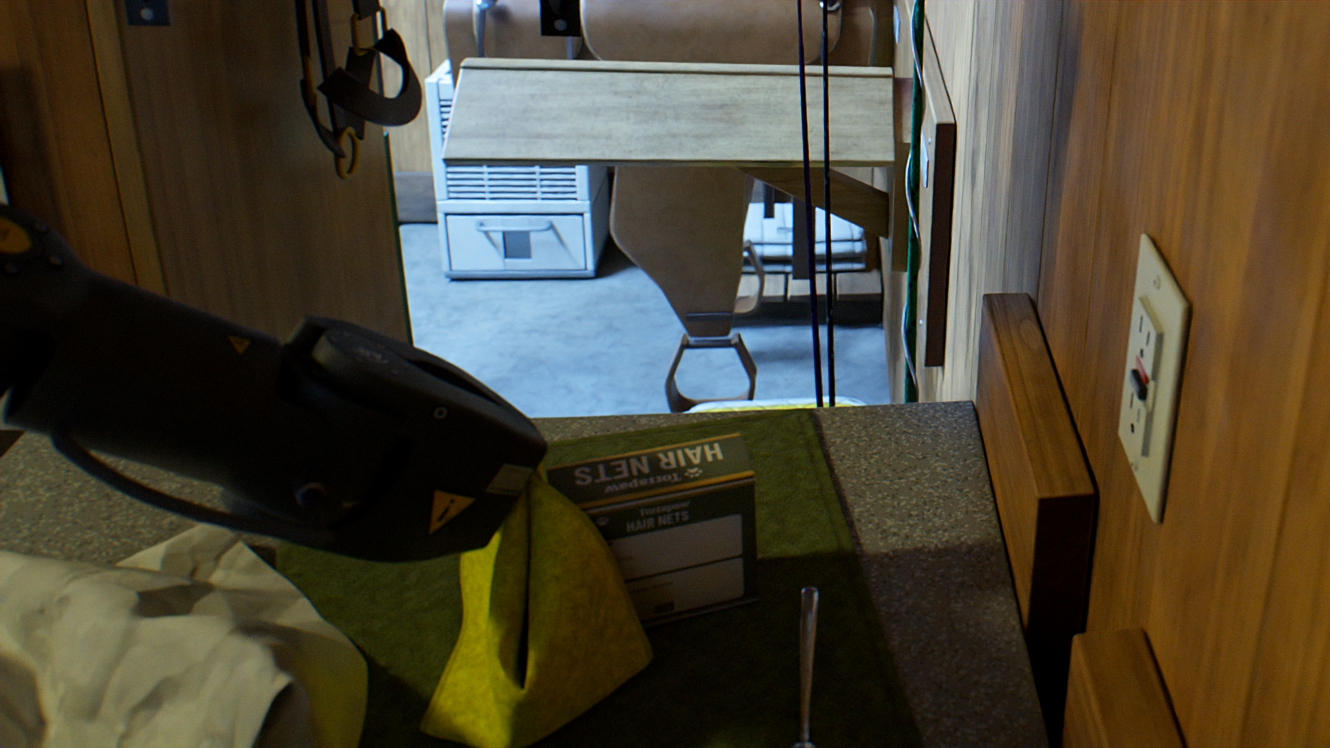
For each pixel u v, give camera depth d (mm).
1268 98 407
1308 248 372
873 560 680
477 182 2516
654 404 2248
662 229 1884
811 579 653
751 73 1454
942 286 1351
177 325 426
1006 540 712
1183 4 506
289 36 883
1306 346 371
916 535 706
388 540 492
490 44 1756
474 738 513
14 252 381
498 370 2281
